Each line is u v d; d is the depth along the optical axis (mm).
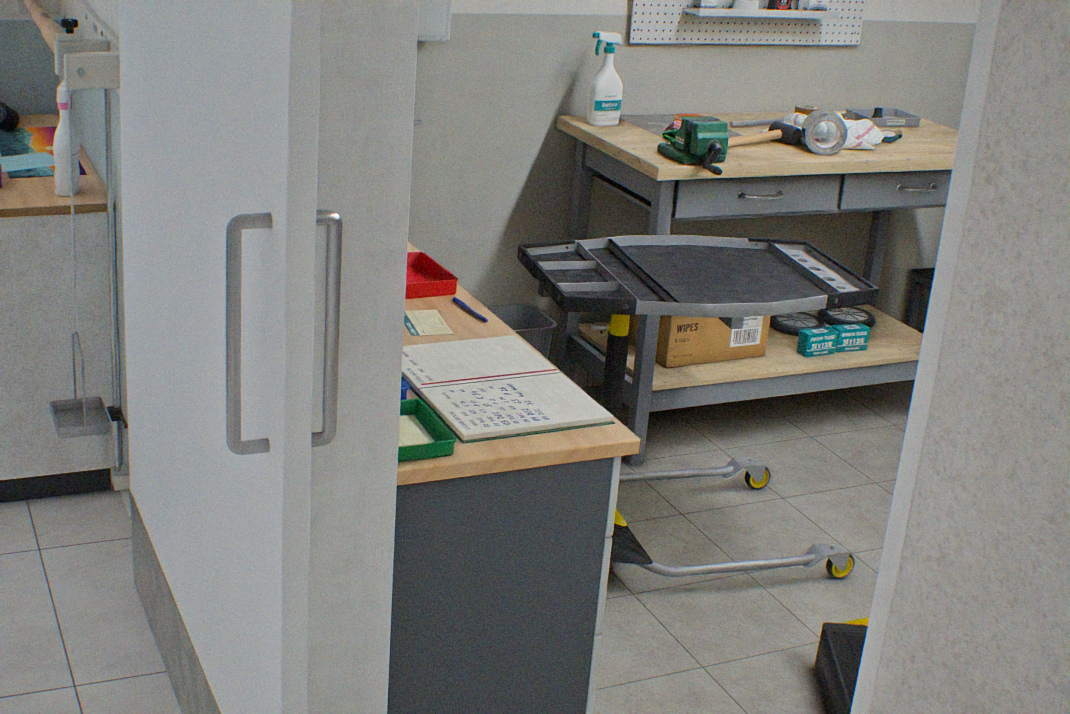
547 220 4366
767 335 4291
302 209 1765
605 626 3285
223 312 2135
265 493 1986
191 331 2376
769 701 3041
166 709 2865
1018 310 712
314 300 1949
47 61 4265
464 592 2367
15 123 3992
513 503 2343
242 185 1957
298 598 1965
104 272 3490
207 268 2215
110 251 3288
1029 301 704
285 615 1967
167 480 2725
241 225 1809
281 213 1779
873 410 4617
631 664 3144
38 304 3450
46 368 3515
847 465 4204
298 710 2033
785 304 3230
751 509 3894
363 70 1860
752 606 3411
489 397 2477
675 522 3794
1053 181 682
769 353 4342
